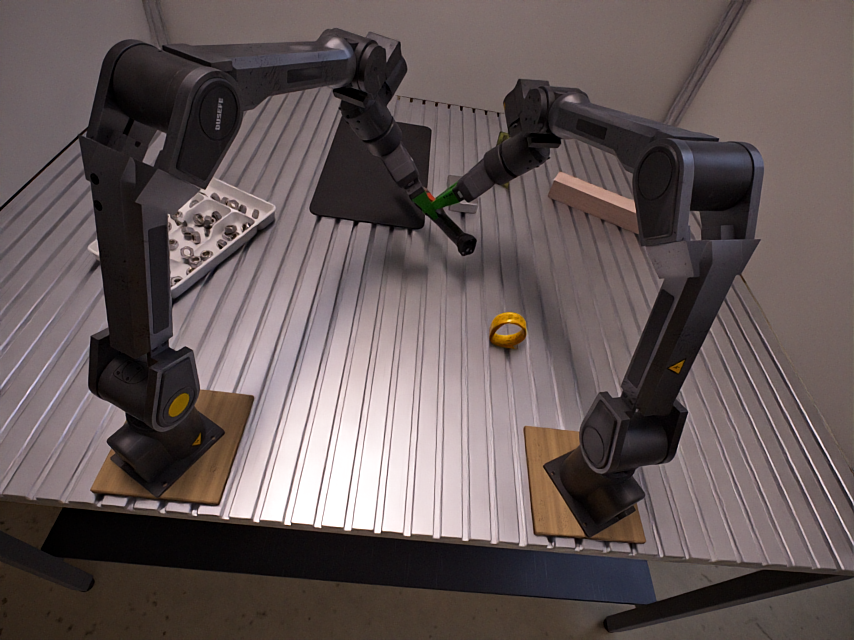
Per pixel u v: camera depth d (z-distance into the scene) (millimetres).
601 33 1122
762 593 760
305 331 713
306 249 819
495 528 566
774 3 958
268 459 569
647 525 583
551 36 1133
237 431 575
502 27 1123
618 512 520
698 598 901
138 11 1079
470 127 1204
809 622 1305
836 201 765
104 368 444
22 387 581
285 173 956
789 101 889
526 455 618
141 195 334
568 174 1121
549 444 627
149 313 395
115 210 341
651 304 857
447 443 617
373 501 554
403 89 1249
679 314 396
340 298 771
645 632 1231
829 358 743
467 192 704
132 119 366
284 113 1113
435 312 766
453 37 1145
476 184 705
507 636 1181
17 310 652
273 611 1143
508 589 1047
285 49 442
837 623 1314
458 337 738
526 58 1174
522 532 567
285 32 1153
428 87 1242
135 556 982
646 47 1141
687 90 1187
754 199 379
